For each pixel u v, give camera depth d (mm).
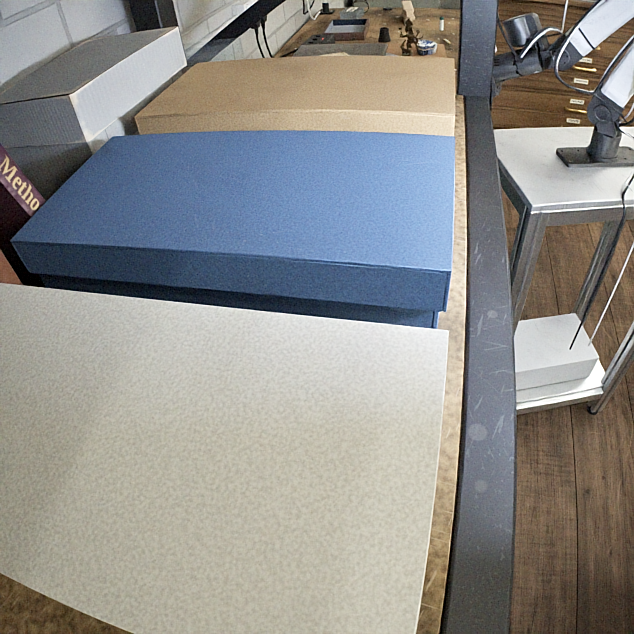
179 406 217
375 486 183
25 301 280
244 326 248
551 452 1360
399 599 152
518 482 1310
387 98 433
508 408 329
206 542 172
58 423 215
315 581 159
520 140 965
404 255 275
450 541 271
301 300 315
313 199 322
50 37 579
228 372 229
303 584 159
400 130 424
